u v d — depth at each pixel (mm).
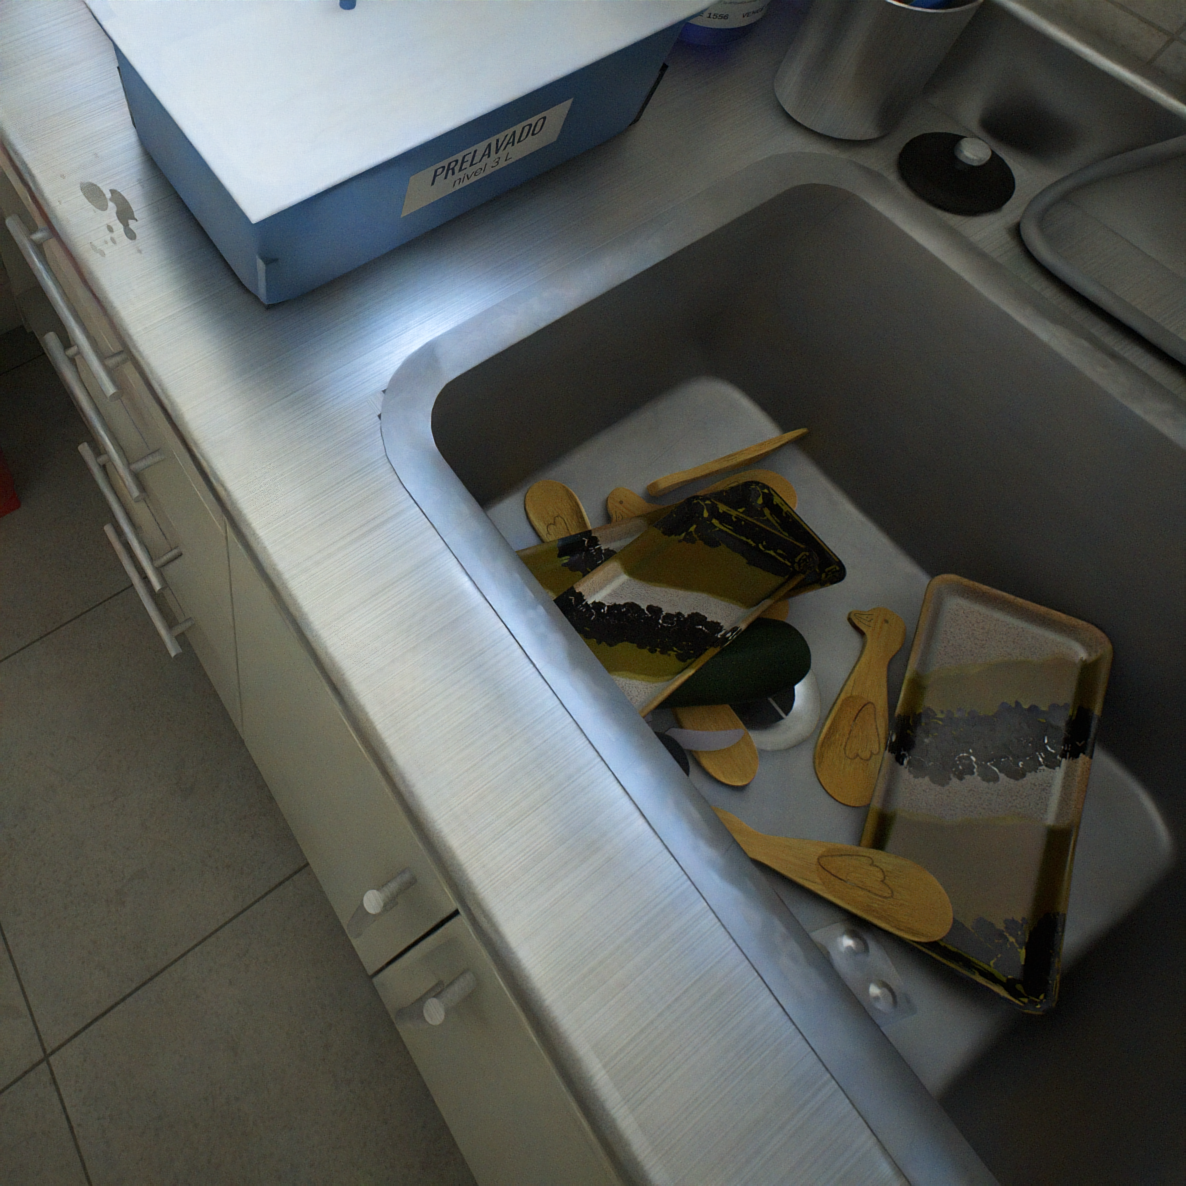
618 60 625
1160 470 594
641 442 827
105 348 866
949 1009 618
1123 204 658
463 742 490
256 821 1270
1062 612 681
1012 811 643
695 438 829
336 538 548
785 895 648
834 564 715
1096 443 618
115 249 661
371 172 564
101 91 745
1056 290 643
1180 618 619
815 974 438
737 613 682
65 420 1591
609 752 485
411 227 645
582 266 651
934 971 628
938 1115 414
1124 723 678
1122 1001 570
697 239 664
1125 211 658
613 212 679
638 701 631
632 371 771
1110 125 645
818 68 690
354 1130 1106
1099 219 674
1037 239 653
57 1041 1148
